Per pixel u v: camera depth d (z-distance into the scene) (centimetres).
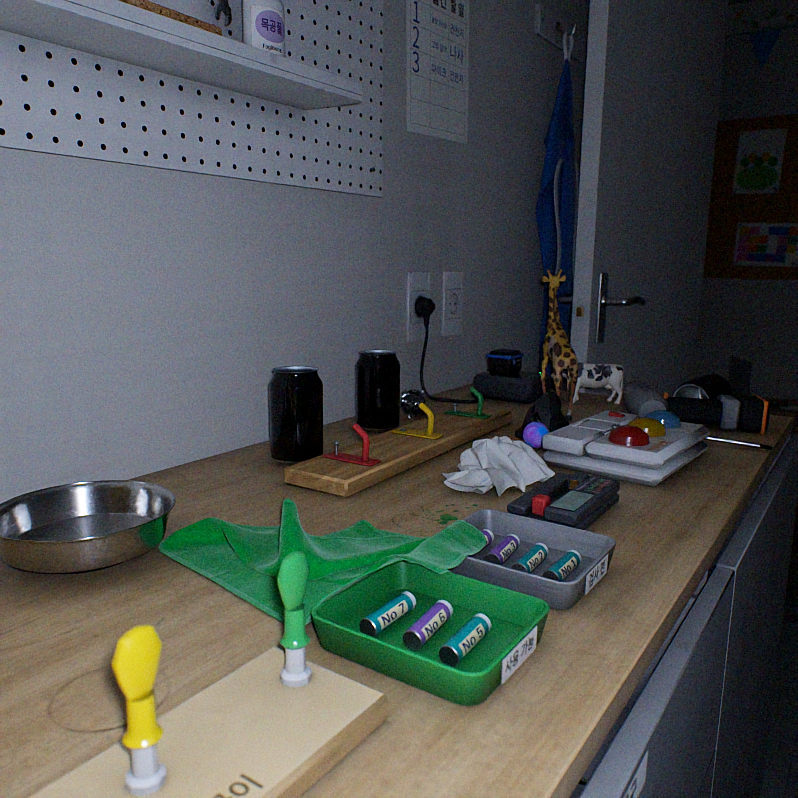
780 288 353.2
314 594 53.6
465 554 55.3
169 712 37.2
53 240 71.6
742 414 106.9
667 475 81.7
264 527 66.2
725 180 358.6
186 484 79.9
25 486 72.2
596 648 46.8
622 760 40.1
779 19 336.0
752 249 356.3
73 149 69.7
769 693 119.4
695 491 79.4
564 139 162.3
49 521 64.6
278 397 85.3
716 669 62.4
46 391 72.8
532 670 44.2
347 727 36.3
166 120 78.0
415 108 120.4
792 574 255.4
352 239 110.9
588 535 60.4
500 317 156.8
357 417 105.3
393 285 121.5
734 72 350.0
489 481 77.1
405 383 128.3
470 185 139.1
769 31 337.4
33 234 69.8
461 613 50.5
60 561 54.1
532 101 157.2
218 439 92.9
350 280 111.7
